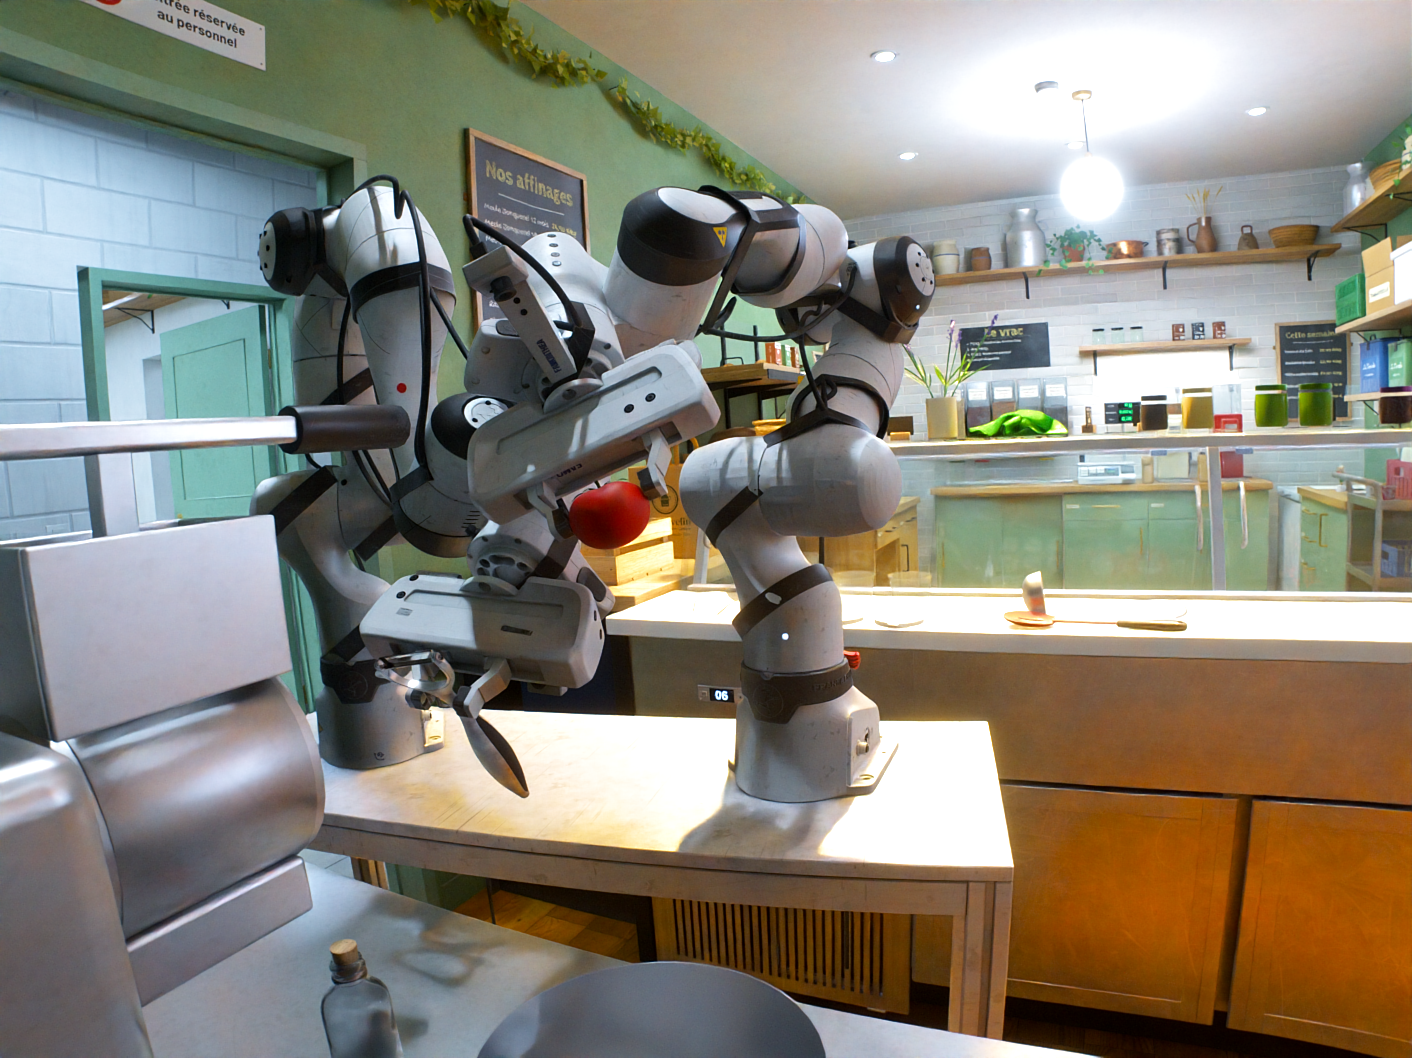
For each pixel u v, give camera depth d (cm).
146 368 458.5
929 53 301.9
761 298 90.7
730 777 94.7
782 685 86.4
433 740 109.4
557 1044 41.3
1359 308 359.0
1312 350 445.0
